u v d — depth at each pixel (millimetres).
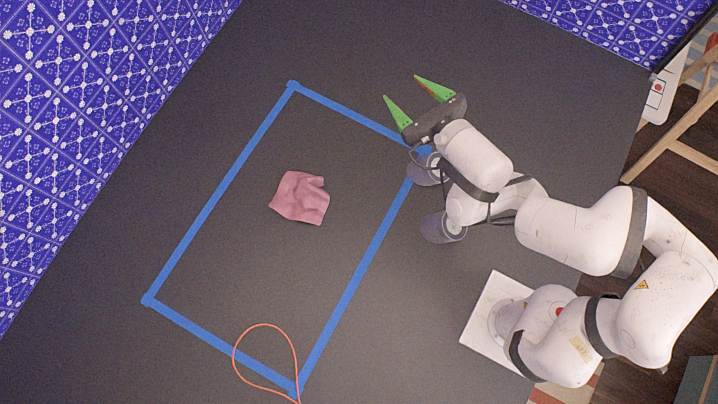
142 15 1119
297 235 1237
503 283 1184
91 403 1108
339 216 1252
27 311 1177
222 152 1311
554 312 855
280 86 1374
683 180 2120
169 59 1294
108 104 1159
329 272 1207
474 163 794
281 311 1178
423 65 1391
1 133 906
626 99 1355
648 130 2200
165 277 1205
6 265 1073
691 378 1736
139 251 1226
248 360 1141
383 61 1397
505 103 1351
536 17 1445
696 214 2069
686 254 609
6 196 988
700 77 2290
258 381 1126
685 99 2253
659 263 622
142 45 1170
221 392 1118
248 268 1211
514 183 824
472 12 1451
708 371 1658
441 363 1136
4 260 1061
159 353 1146
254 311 1178
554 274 1200
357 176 1286
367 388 1120
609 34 1356
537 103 1351
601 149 1306
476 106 1349
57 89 990
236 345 1150
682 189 2106
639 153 2163
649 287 596
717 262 599
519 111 1343
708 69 1777
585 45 1413
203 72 1392
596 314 726
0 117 887
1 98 870
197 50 1390
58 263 1217
